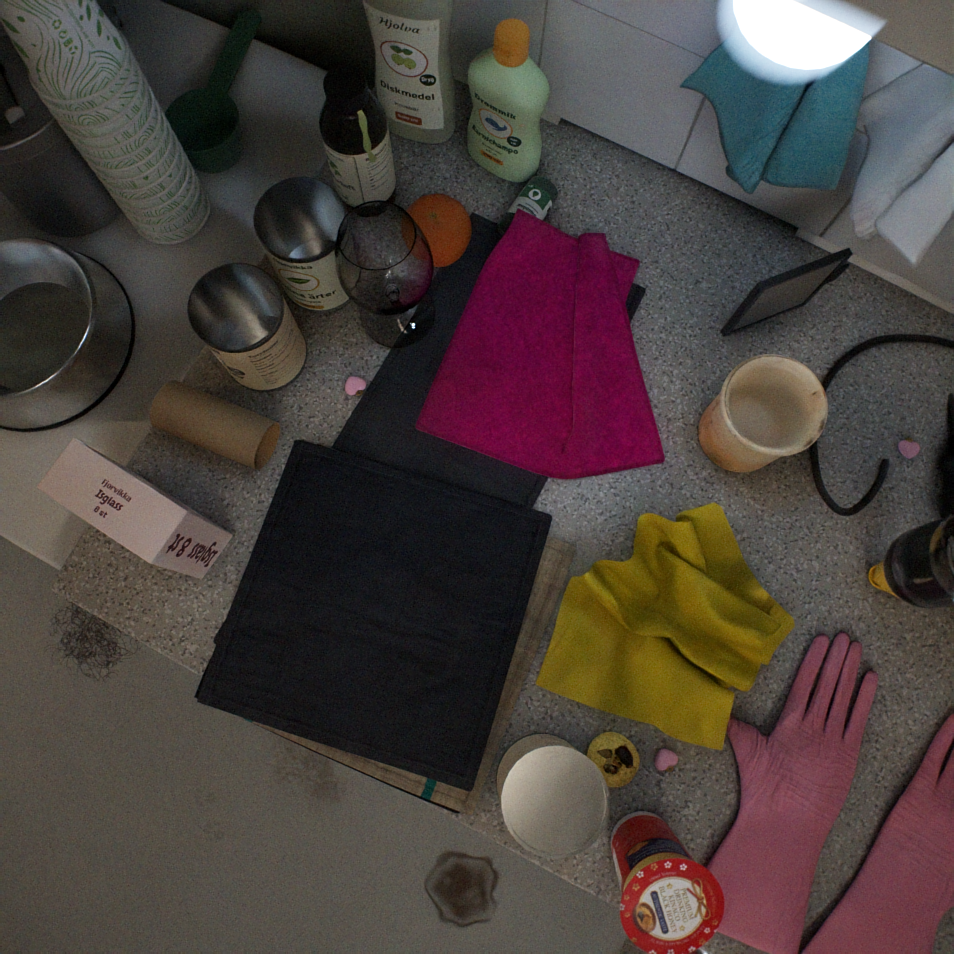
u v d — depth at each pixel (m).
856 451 0.731
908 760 0.669
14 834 1.490
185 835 1.493
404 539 0.708
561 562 0.705
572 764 0.574
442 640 0.688
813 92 0.543
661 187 0.791
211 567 0.707
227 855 1.485
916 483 0.724
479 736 0.670
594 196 0.789
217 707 0.681
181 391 0.701
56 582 0.704
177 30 0.893
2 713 1.541
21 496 0.773
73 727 1.536
